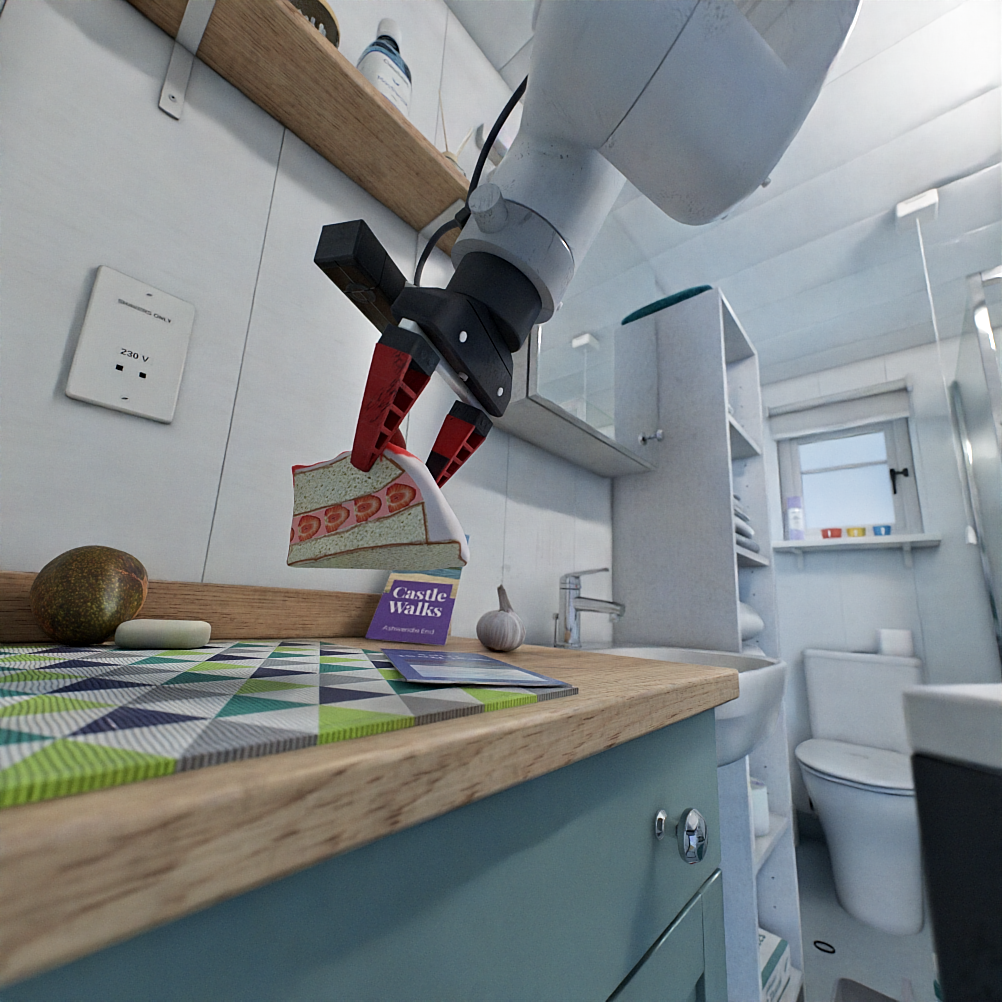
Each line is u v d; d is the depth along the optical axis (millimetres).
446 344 246
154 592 455
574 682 318
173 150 526
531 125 250
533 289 272
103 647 353
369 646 499
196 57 556
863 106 1071
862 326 1861
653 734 346
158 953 120
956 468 1826
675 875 349
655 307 1249
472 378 279
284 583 570
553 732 221
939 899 108
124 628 347
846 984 1014
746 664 888
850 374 2127
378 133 633
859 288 1651
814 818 1890
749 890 875
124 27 503
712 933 390
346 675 278
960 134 1121
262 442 567
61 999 106
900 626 1850
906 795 1340
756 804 1044
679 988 336
